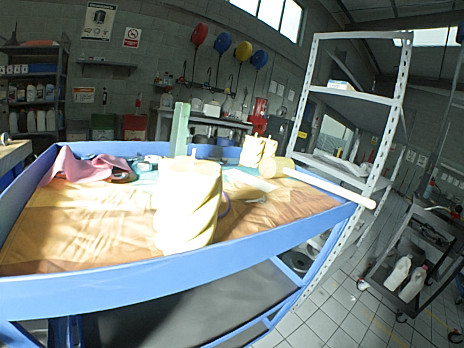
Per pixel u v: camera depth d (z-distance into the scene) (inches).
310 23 129.48
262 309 19.71
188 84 109.68
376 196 176.74
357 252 66.65
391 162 258.44
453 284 45.36
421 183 107.01
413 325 30.71
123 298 5.16
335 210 12.31
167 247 7.12
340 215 13.90
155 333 14.70
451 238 104.51
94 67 76.15
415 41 117.66
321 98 34.65
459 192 152.34
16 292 2.89
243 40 111.90
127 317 15.40
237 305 19.86
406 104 213.66
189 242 7.18
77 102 80.07
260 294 21.87
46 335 15.85
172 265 5.63
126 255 7.00
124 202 10.65
